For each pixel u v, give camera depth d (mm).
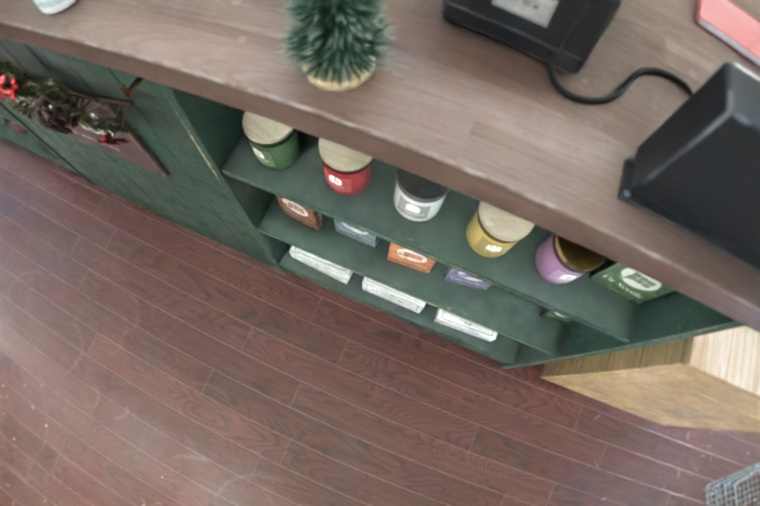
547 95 349
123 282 1231
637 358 700
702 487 1047
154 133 616
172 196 966
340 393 1149
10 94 447
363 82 346
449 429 1121
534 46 341
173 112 514
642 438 1102
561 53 333
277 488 1067
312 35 277
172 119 537
